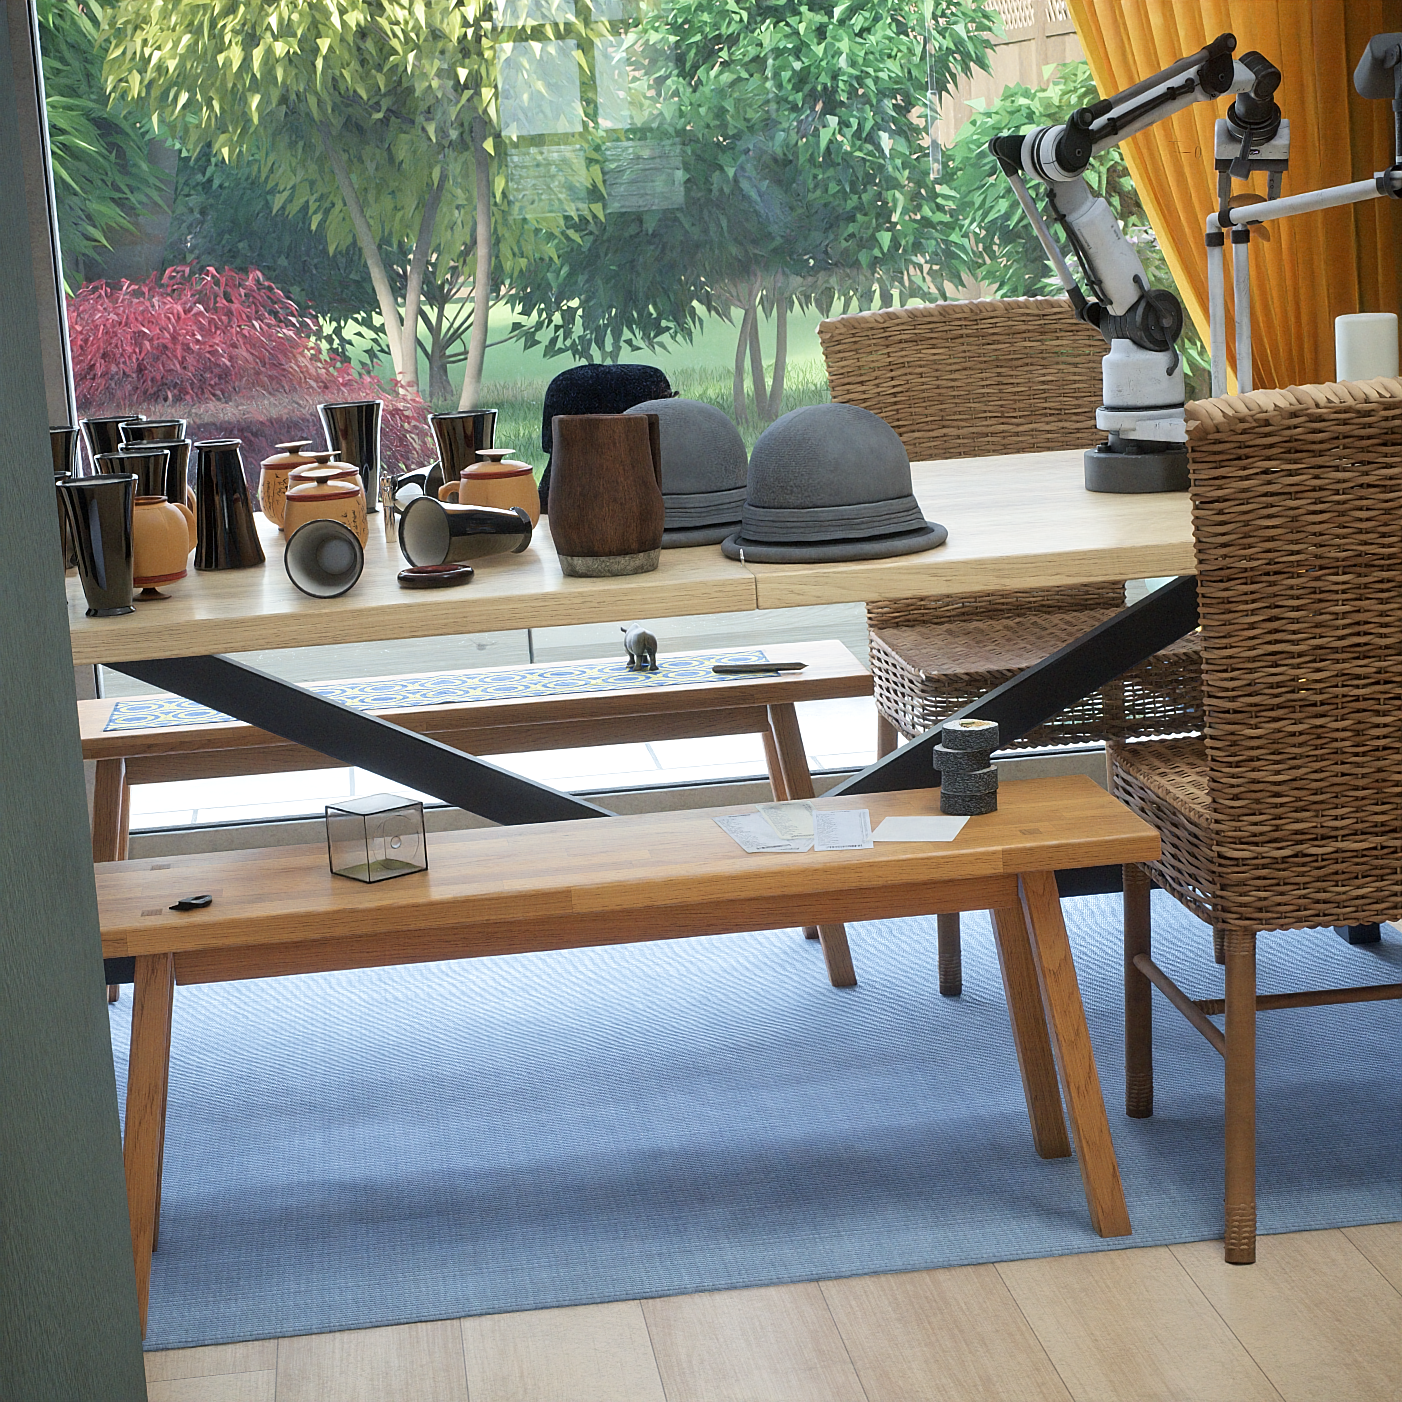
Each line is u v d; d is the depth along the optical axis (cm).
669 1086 399.6
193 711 437.4
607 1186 363.1
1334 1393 293.7
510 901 320.9
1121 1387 298.2
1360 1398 292.2
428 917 320.1
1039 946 332.2
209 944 317.7
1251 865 326.7
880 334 466.1
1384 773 322.7
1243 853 325.3
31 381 52.7
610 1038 422.6
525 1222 352.9
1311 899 326.5
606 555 341.4
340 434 412.3
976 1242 337.5
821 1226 345.6
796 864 324.6
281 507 400.0
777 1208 352.1
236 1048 429.4
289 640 332.3
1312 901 326.4
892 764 391.0
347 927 319.2
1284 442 313.5
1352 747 321.7
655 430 351.1
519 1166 372.2
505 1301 329.2
